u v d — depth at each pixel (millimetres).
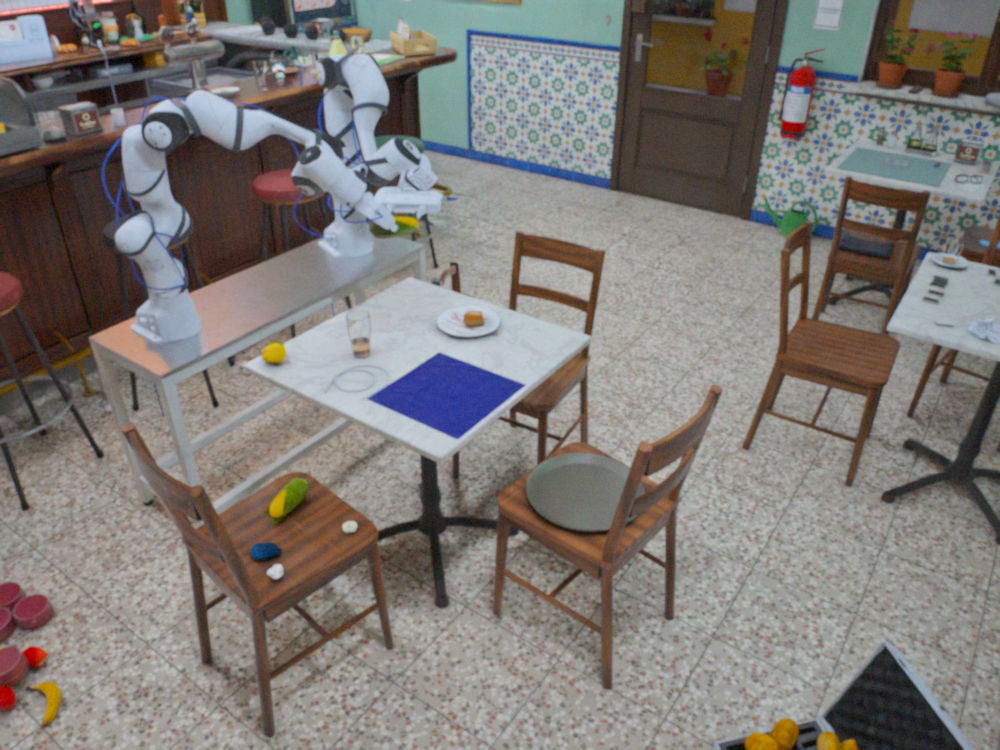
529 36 5436
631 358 3576
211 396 3199
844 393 3332
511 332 2257
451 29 5800
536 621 2282
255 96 3496
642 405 3249
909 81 4301
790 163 4782
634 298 4105
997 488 2792
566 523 1987
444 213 5180
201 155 3562
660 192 5390
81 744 1927
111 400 2456
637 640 2223
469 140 6149
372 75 2411
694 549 2534
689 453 1927
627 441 3035
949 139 4209
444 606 2319
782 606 2328
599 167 5588
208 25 5506
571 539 1942
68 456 2935
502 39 5585
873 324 3873
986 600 2341
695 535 2590
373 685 2092
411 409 1918
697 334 3773
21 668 2045
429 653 2183
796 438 3054
